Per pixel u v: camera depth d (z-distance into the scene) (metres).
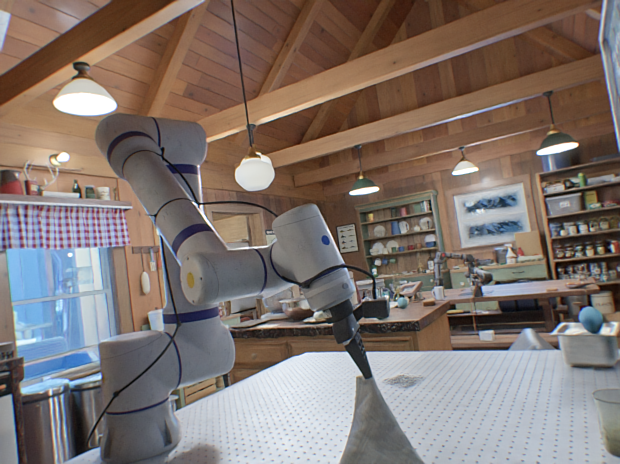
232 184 5.634
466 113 4.245
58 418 2.998
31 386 3.130
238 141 5.797
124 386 1.037
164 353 1.121
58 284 6.304
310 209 0.828
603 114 5.709
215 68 4.865
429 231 6.875
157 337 1.121
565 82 3.821
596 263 5.704
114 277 4.036
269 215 6.298
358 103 7.462
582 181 5.510
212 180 5.316
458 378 1.321
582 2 2.456
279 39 5.301
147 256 4.388
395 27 6.965
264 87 5.565
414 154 5.985
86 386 3.331
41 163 3.567
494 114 6.377
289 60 5.455
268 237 6.189
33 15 3.308
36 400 2.915
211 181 5.298
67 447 3.030
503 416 0.998
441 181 6.781
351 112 7.531
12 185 3.238
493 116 6.384
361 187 4.709
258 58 5.239
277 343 2.459
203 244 0.840
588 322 1.278
